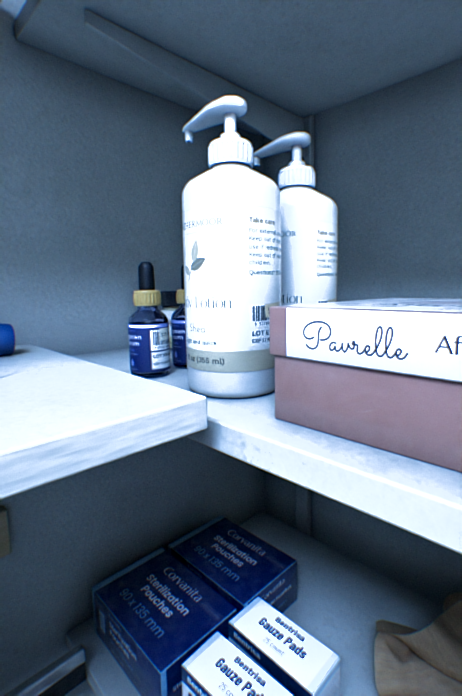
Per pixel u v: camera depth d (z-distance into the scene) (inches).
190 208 10.02
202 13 13.60
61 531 17.84
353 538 23.47
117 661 16.76
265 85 18.53
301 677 12.20
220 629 16.15
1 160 14.98
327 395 7.69
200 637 15.45
